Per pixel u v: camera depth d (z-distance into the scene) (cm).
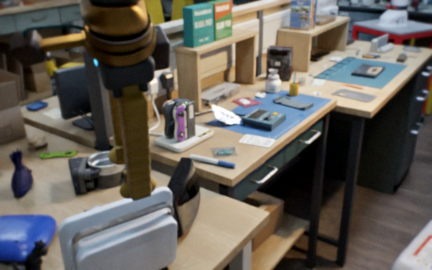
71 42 41.1
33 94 364.7
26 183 109.1
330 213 228.3
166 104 121.0
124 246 74.8
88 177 107.0
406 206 233.7
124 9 35.9
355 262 194.1
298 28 200.0
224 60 172.9
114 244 73.3
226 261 88.4
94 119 131.3
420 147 298.0
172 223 78.9
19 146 135.0
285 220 186.2
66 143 136.6
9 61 348.4
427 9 345.7
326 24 212.0
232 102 157.5
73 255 72.9
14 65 345.7
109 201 106.2
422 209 231.0
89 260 71.8
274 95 163.8
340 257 189.8
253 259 164.0
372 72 194.1
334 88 179.9
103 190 110.9
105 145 132.8
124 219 74.5
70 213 101.9
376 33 304.3
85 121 147.4
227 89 171.1
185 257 87.3
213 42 149.5
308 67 200.9
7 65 351.4
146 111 45.5
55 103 166.9
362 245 204.7
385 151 236.5
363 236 210.8
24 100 350.0
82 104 141.7
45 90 371.6
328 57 225.7
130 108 44.1
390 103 225.8
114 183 111.8
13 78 136.4
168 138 125.8
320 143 165.2
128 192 57.8
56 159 126.8
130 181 54.5
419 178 260.3
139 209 79.1
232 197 114.0
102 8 35.7
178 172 96.2
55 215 101.2
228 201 105.5
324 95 172.2
